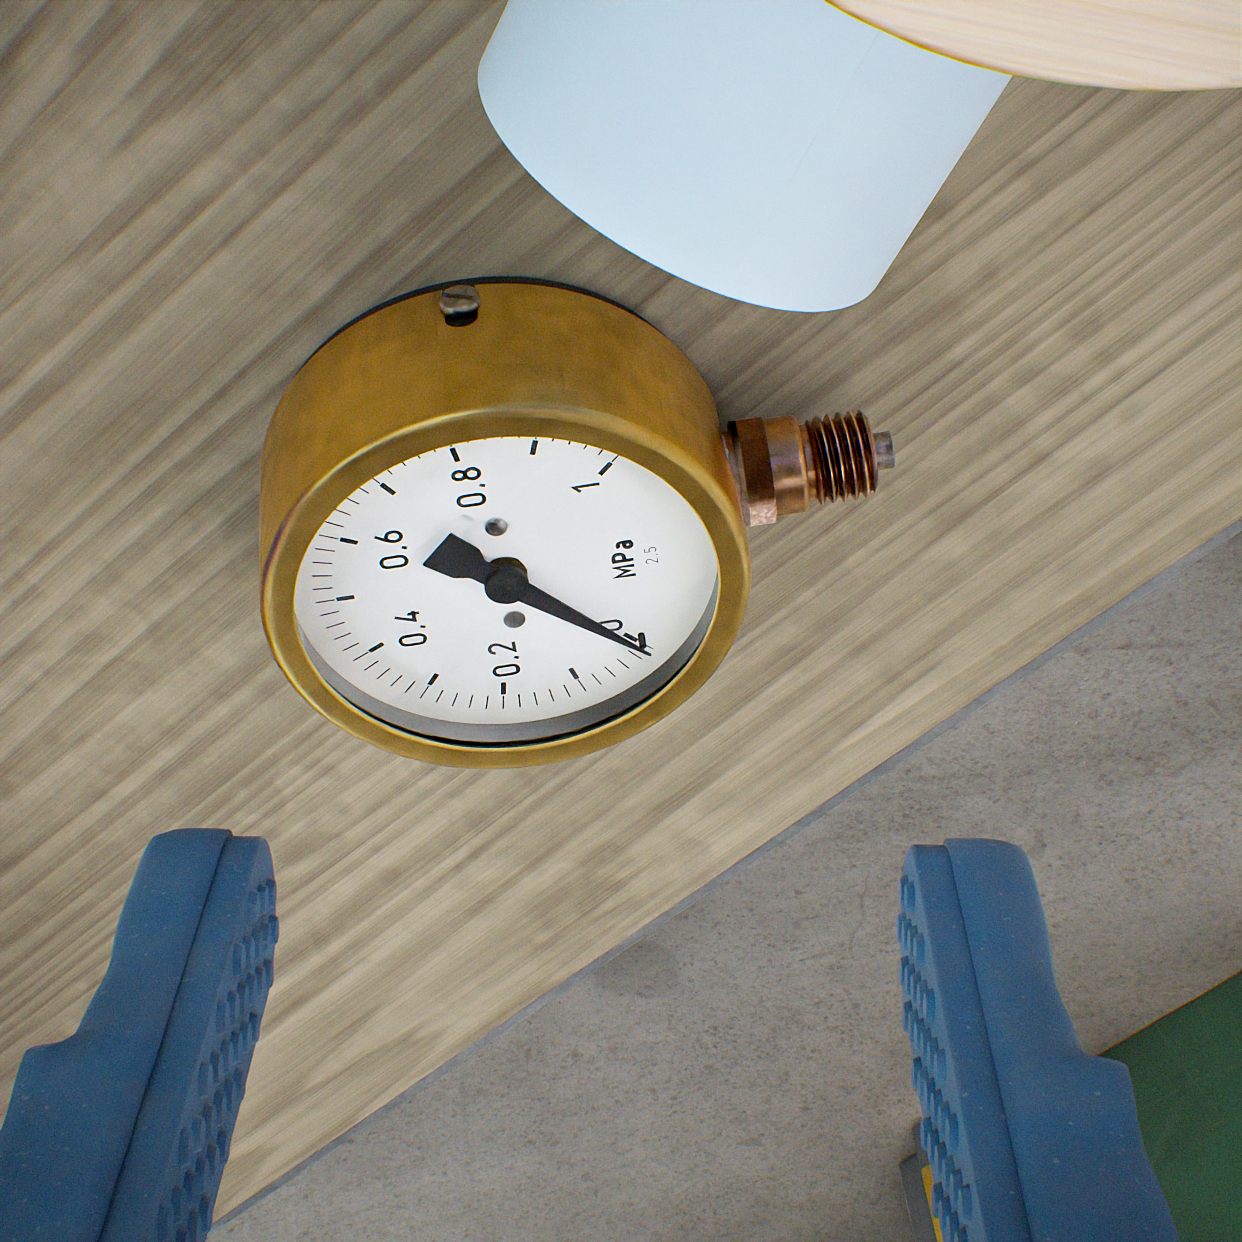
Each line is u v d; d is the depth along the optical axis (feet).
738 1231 6.364
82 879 1.197
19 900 1.203
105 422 0.998
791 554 1.092
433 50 0.893
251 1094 1.338
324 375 0.952
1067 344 1.023
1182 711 5.101
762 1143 6.085
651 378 0.944
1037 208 0.972
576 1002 5.593
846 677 1.153
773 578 1.101
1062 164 0.958
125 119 0.900
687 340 1.000
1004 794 5.231
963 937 0.665
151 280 0.951
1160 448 1.070
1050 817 5.302
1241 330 1.028
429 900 1.237
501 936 1.264
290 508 0.920
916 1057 0.683
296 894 1.222
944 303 1.001
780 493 0.989
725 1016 5.693
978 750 5.121
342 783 1.168
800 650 1.136
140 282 0.951
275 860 1.202
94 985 1.256
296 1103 1.348
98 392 0.987
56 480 1.017
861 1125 6.075
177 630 1.085
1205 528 1.108
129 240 0.937
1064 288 1.002
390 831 1.196
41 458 1.008
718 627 0.985
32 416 0.992
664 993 5.605
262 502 0.971
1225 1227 5.456
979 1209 0.564
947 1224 0.604
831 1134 6.089
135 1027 0.621
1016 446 1.061
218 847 0.703
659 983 5.576
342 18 0.880
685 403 0.954
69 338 0.967
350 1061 1.326
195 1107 0.612
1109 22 0.425
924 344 1.015
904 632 1.135
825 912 5.455
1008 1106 0.594
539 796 1.190
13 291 0.948
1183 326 1.023
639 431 0.910
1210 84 0.437
